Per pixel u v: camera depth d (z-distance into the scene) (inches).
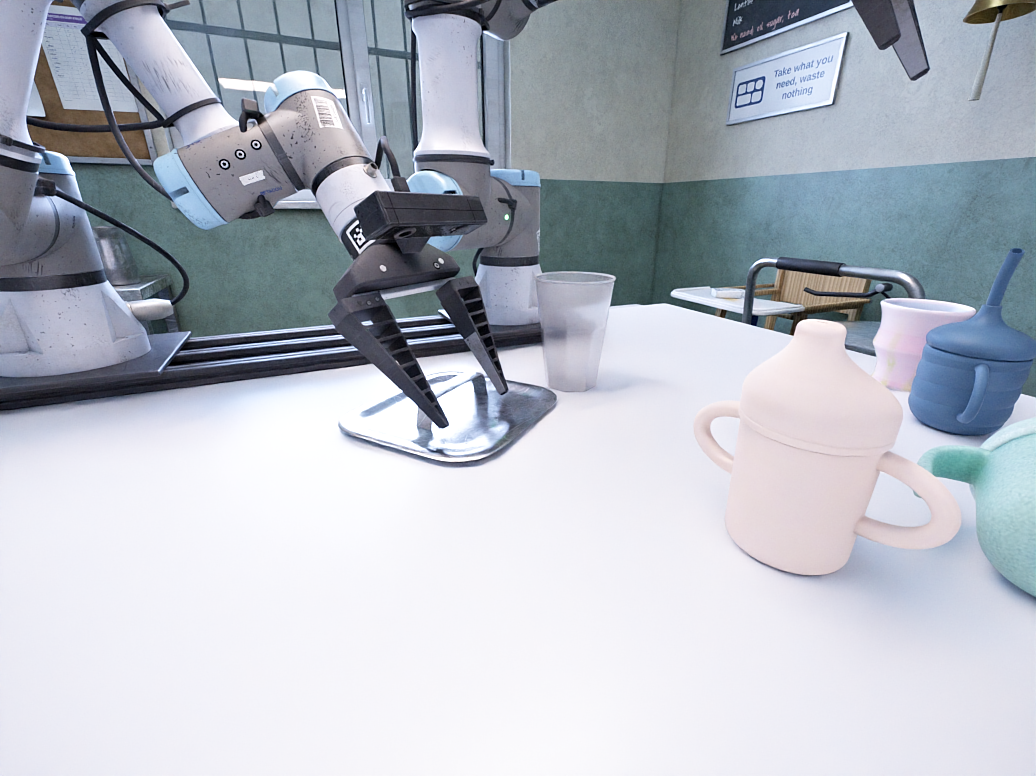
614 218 103.07
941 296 60.94
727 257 91.70
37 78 60.79
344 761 6.40
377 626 8.47
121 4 15.54
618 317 32.95
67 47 60.93
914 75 12.00
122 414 17.07
